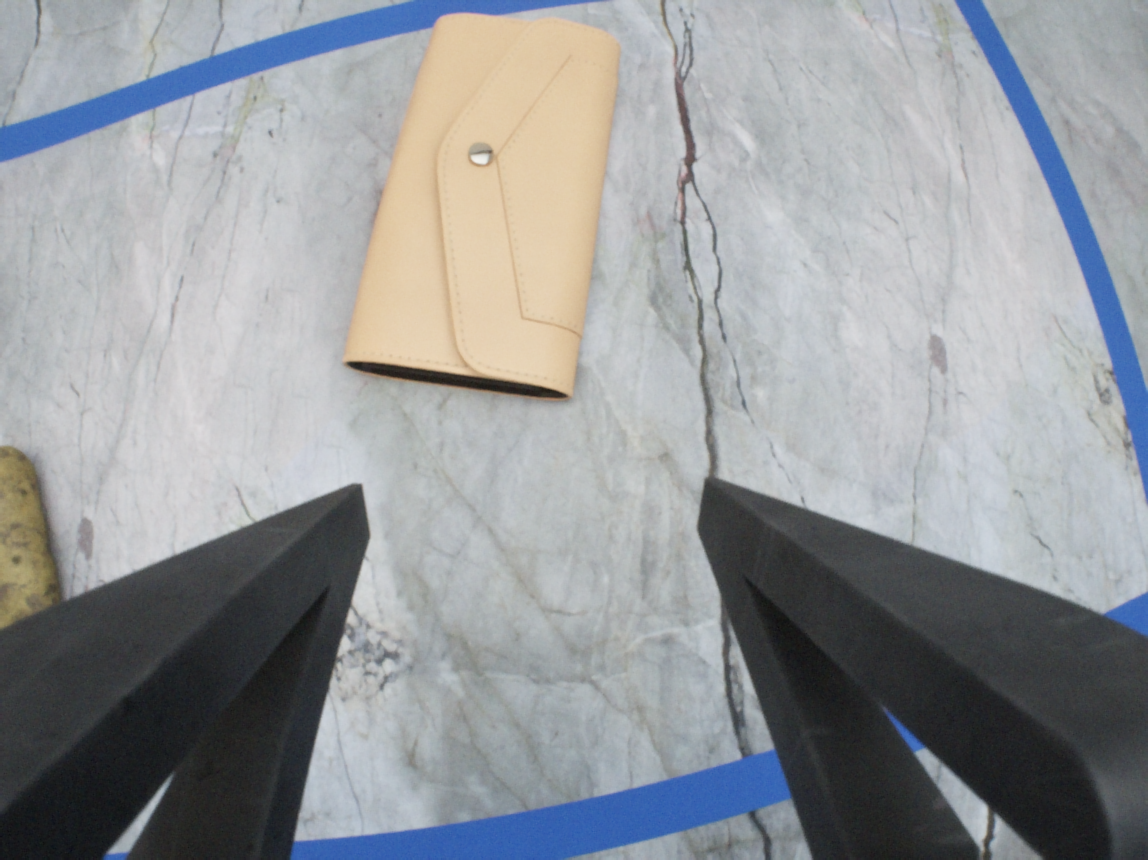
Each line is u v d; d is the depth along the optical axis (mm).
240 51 342
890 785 69
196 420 304
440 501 305
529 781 286
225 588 61
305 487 302
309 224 325
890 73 367
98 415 300
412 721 287
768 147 349
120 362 306
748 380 324
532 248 295
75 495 292
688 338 326
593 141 313
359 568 99
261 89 338
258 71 340
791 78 360
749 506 90
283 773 68
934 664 51
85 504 292
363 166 332
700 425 319
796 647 83
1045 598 56
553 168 304
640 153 343
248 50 343
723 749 293
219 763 66
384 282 290
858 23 373
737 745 294
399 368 297
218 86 337
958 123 365
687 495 313
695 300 330
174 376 307
